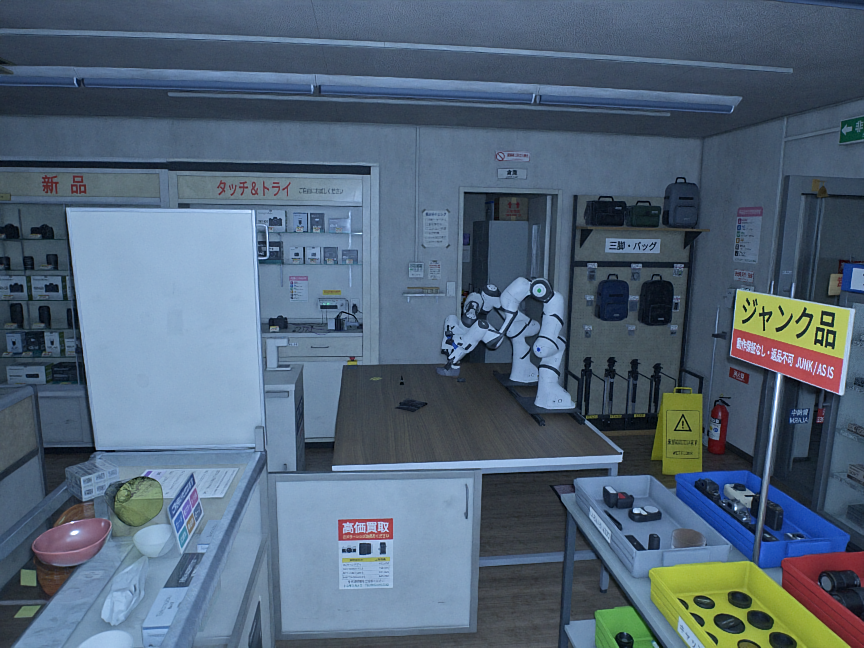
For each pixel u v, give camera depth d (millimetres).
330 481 2168
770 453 1577
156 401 1992
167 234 1863
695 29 2284
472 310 3578
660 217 4960
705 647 1287
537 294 3055
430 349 4929
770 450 1576
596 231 4913
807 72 2833
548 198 4979
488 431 2902
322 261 4671
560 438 2818
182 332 1945
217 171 4092
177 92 3544
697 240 5013
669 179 4930
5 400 2582
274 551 2186
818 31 2249
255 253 1909
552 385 3177
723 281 4648
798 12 2062
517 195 6770
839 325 1340
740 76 2955
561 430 2931
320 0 2069
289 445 2961
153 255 1874
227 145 4467
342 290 4729
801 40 2364
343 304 4707
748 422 4341
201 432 2038
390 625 2290
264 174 4100
